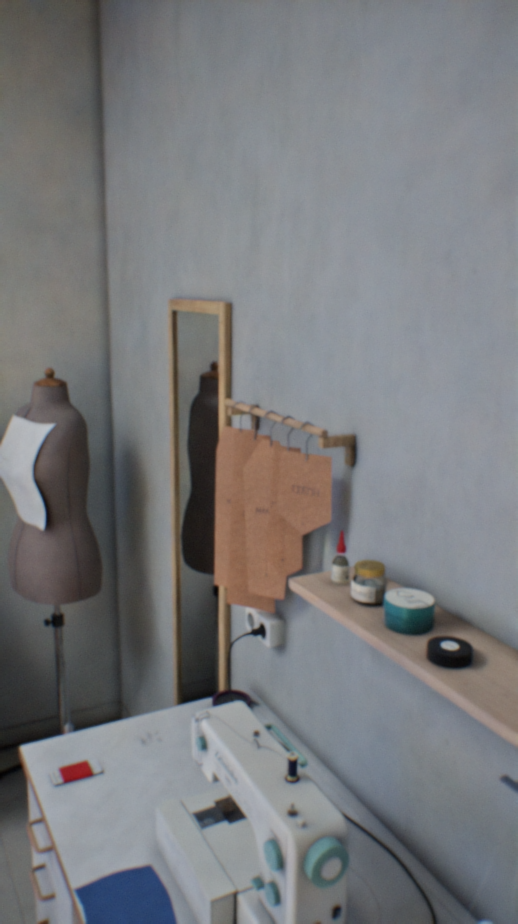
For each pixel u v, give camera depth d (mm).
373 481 1455
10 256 2668
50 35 2582
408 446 1351
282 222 1665
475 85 1130
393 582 1420
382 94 1322
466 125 1153
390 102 1305
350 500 1532
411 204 1282
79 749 1769
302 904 1128
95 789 1630
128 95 2451
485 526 1199
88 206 2755
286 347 1702
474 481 1211
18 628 2962
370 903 1339
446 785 1346
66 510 2453
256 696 2007
